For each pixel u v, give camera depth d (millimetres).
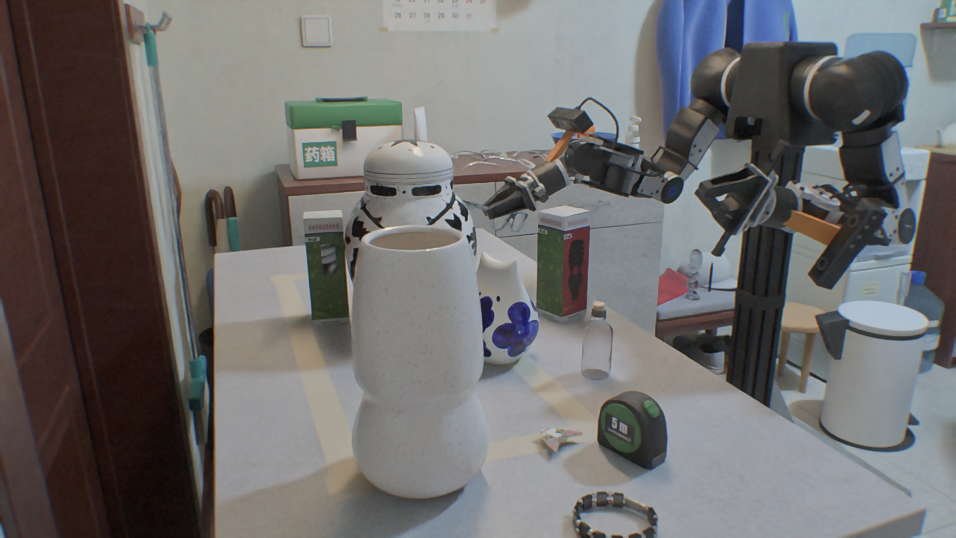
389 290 579
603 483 677
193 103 1925
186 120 1931
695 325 2305
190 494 1573
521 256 1457
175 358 1536
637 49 2336
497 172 1851
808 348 2502
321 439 759
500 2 2134
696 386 875
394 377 595
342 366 941
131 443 1488
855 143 1001
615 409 709
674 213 2578
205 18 1874
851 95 947
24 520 508
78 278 1358
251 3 1902
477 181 1831
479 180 1832
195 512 1590
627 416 698
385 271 578
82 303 1374
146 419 1484
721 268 2421
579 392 863
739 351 1269
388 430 618
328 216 1049
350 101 1781
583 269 1093
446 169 979
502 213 1138
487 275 925
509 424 789
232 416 809
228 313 1141
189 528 1590
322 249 1057
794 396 2542
